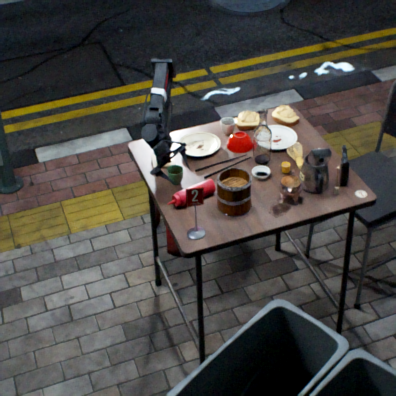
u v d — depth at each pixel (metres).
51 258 3.691
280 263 3.600
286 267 3.576
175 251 3.658
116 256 3.688
